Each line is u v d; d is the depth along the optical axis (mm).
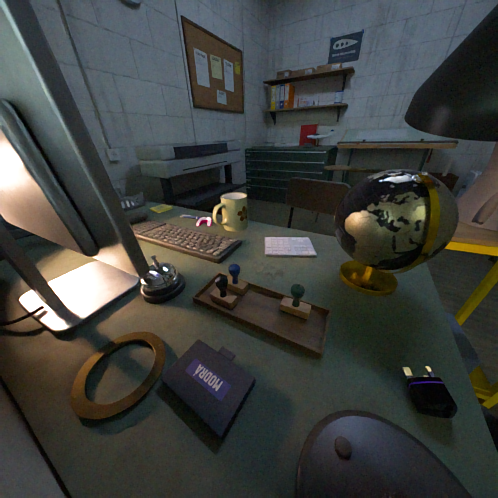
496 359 1019
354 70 2762
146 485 201
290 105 3251
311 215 2858
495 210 577
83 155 207
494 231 582
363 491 180
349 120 3094
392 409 251
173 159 1625
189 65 1996
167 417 250
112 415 247
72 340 349
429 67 2467
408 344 326
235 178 3227
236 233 710
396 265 349
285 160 2997
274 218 2796
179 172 1689
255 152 3174
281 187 3227
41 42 165
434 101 170
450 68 164
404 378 281
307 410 252
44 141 220
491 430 573
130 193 1804
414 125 191
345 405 256
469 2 2132
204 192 2190
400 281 461
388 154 3048
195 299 409
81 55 1312
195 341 324
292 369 296
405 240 311
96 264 538
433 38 2354
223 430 225
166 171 1580
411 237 307
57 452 225
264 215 2910
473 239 548
